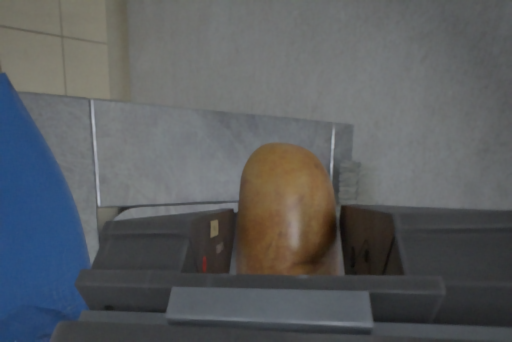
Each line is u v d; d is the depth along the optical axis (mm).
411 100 531
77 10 1169
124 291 92
